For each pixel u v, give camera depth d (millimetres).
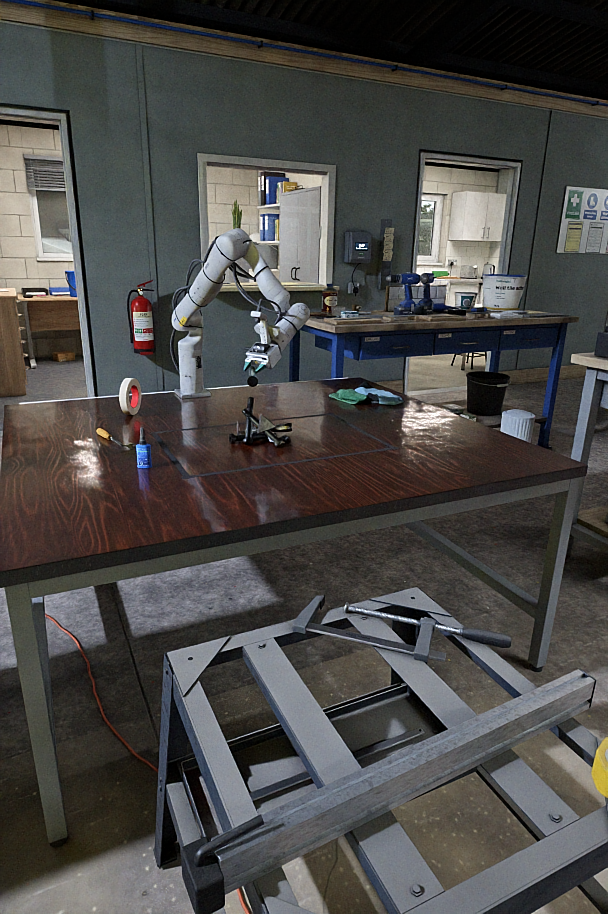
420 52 6349
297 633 1238
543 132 5344
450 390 5792
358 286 4966
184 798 1144
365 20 6091
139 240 4158
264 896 697
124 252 4140
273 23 5910
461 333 3525
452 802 1449
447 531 2860
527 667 1929
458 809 1431
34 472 1536
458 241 9068
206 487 1463
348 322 3169
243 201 7496
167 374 4536
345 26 6172
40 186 6486
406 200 4961
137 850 1318
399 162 4828
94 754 1564
